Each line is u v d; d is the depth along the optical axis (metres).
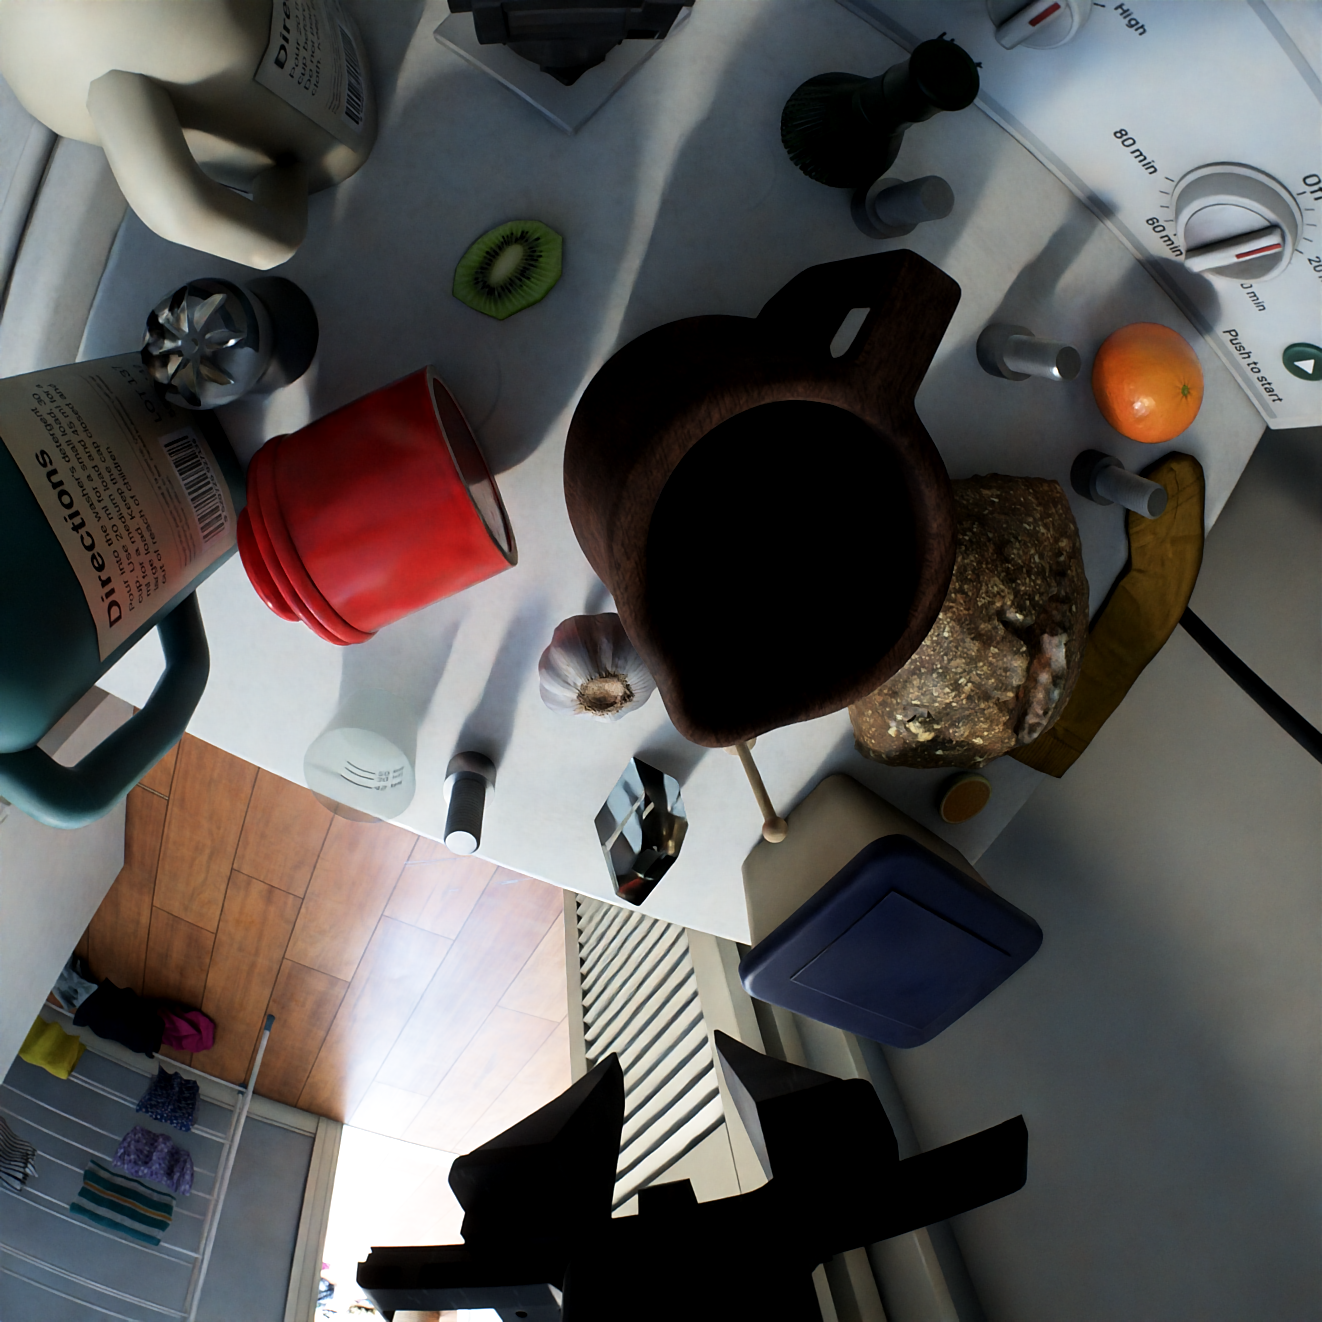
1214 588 0.504
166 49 0.120
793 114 0.277
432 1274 0.140
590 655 0.327
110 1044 1.795
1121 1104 0.391
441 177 0.296
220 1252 1.452
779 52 0.282
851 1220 0.135
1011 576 0.327
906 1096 0.576
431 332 0.327
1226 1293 0.244
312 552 0.267
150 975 1.709
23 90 0.111
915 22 0.260
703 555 0.357
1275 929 0.351
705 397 0.188
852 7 0.268
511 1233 0.142
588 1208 0.159
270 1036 1.844
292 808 1.505
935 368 0.358
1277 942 0.345
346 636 0.296
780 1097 0.152
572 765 0.436
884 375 0.190
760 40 0.279
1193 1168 0.316
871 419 0.197
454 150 0.291
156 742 0.251
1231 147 0.222
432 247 0.310
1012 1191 0.130
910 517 0.225
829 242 0.326
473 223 0.307
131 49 0.114
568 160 0.299
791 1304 0.103
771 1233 0.123
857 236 0.326
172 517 0.266
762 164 0.307
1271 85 0.179
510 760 0.430
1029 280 0.340
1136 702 0.547
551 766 0.434
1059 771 0.477
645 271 0.326
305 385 0.329
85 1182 1.165
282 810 1.505
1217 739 0.456
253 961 1.701
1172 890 0.442
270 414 0.333
